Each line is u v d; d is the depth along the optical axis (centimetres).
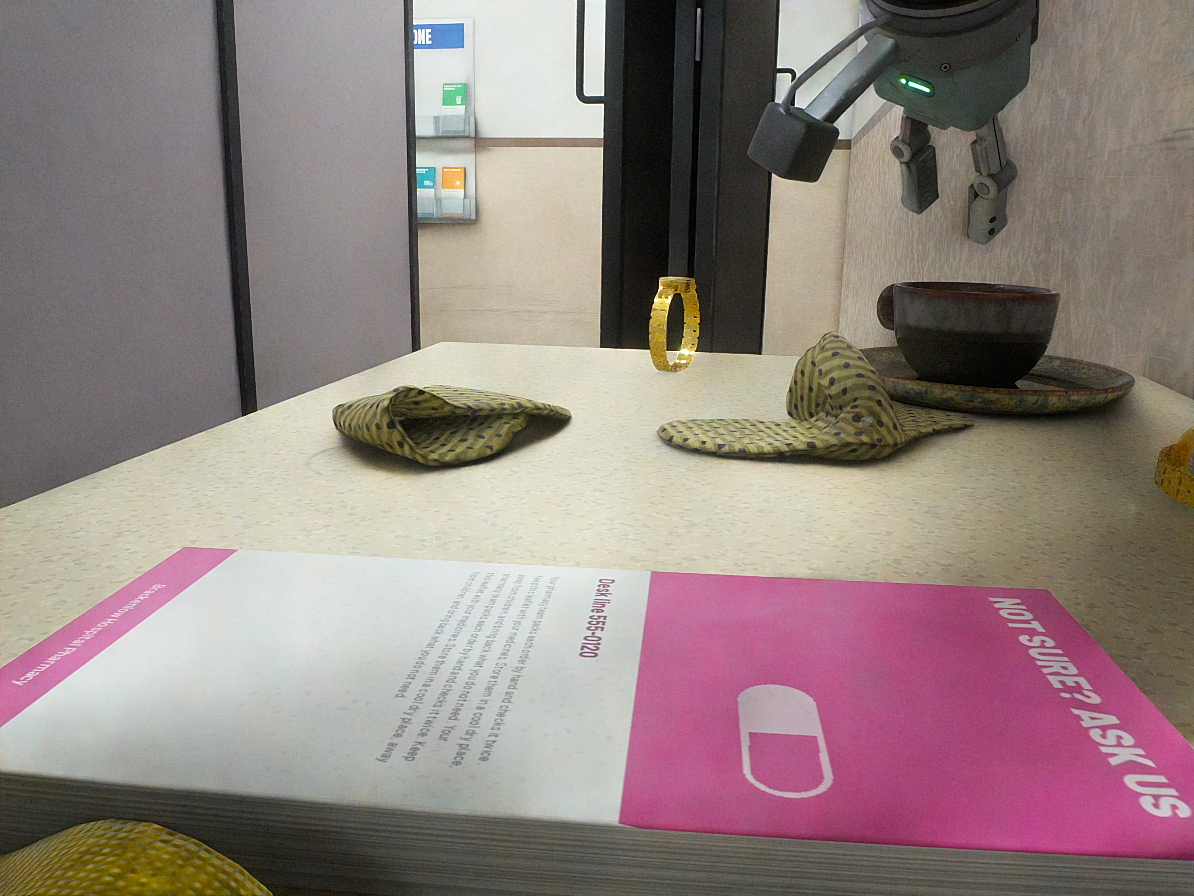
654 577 22.5
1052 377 57.3
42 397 164.0
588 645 18.9
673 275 143.0
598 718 16.2
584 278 413.6
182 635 19.0
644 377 59.3
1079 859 12.9
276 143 235.6
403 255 320.3
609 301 146.0
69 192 167.1
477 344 72.5
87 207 171.9
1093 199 77.5
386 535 29.9
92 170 172.5
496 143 407.2
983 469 38.9
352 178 278.7
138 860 11.6
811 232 392.2
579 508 33.0
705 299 142.8
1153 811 13.7
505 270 419.1
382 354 308.2
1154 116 65.0
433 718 16.1
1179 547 29.9
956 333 51.1
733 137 157.1
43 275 162.4
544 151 404.4
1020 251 100.9
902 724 16.1
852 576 27.1
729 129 151.7
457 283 424.3
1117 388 48.5
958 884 13.1
